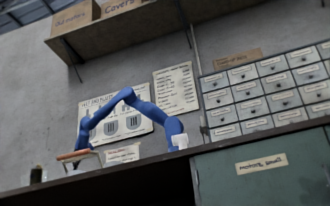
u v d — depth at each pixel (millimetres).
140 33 2663
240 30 2445
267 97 1780
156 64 2571
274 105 1743
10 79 3128
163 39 2679
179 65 2467
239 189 1311
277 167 1302
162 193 1862
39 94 2878
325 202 1183
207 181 1373
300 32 2253
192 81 2352
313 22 2256
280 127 1367
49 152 2511
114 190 1753
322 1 2266
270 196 1258
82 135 2059
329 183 1174
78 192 1731
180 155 1464
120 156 2267
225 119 1803
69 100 2712
